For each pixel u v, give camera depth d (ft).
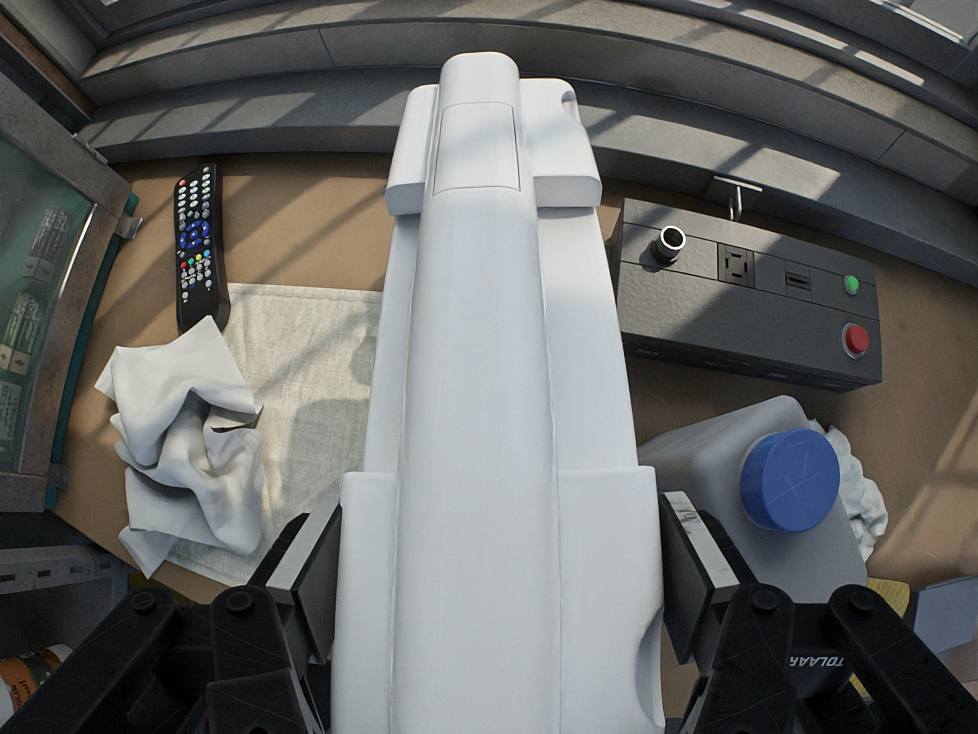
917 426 1.057
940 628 0.810
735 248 1.064
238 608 0.200
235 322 1.360
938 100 0.918
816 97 1.022
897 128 0.964
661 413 1.178
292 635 0.223
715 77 1.119
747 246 1.062
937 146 0.933
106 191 1.324
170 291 1.426
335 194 1.446
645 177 1.299
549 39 1.164
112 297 1.458
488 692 0.215
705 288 1.045
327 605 0.270
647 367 1.213
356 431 1.238
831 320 0.989
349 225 1.408
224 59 1.362
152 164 1.620
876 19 0.885
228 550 1.175
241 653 0.174
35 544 1.453
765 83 1.062
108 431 1.315
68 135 1.070
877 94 0.972
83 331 1.390
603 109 1.253
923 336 1.128
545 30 1.132
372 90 1.354
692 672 0.973
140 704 0.173
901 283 1.185
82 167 1.177
